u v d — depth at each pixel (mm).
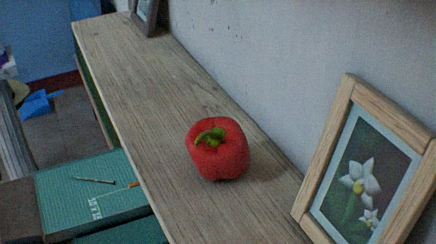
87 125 2755
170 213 507
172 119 667
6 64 1659
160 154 597
